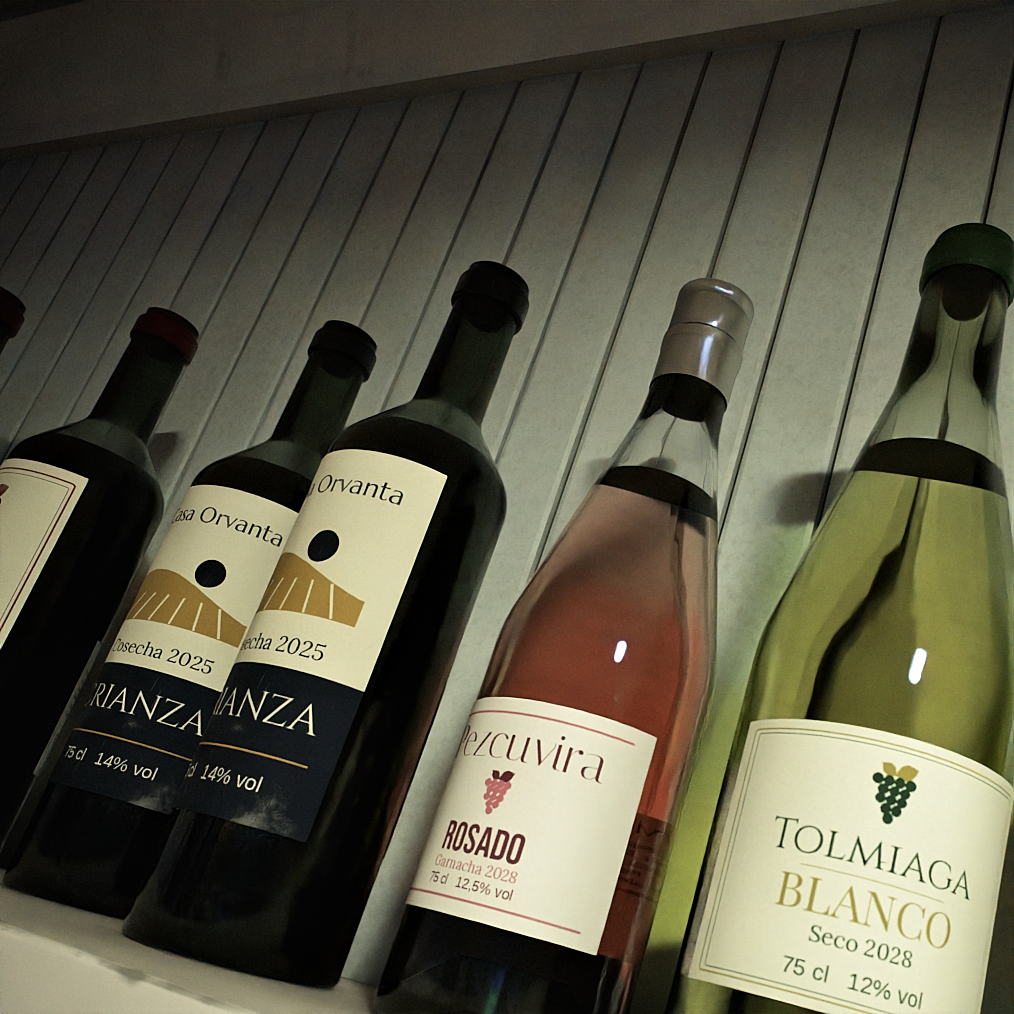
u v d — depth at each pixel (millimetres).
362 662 360
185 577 445
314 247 688
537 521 518
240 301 694
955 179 512
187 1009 242
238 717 352
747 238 547
